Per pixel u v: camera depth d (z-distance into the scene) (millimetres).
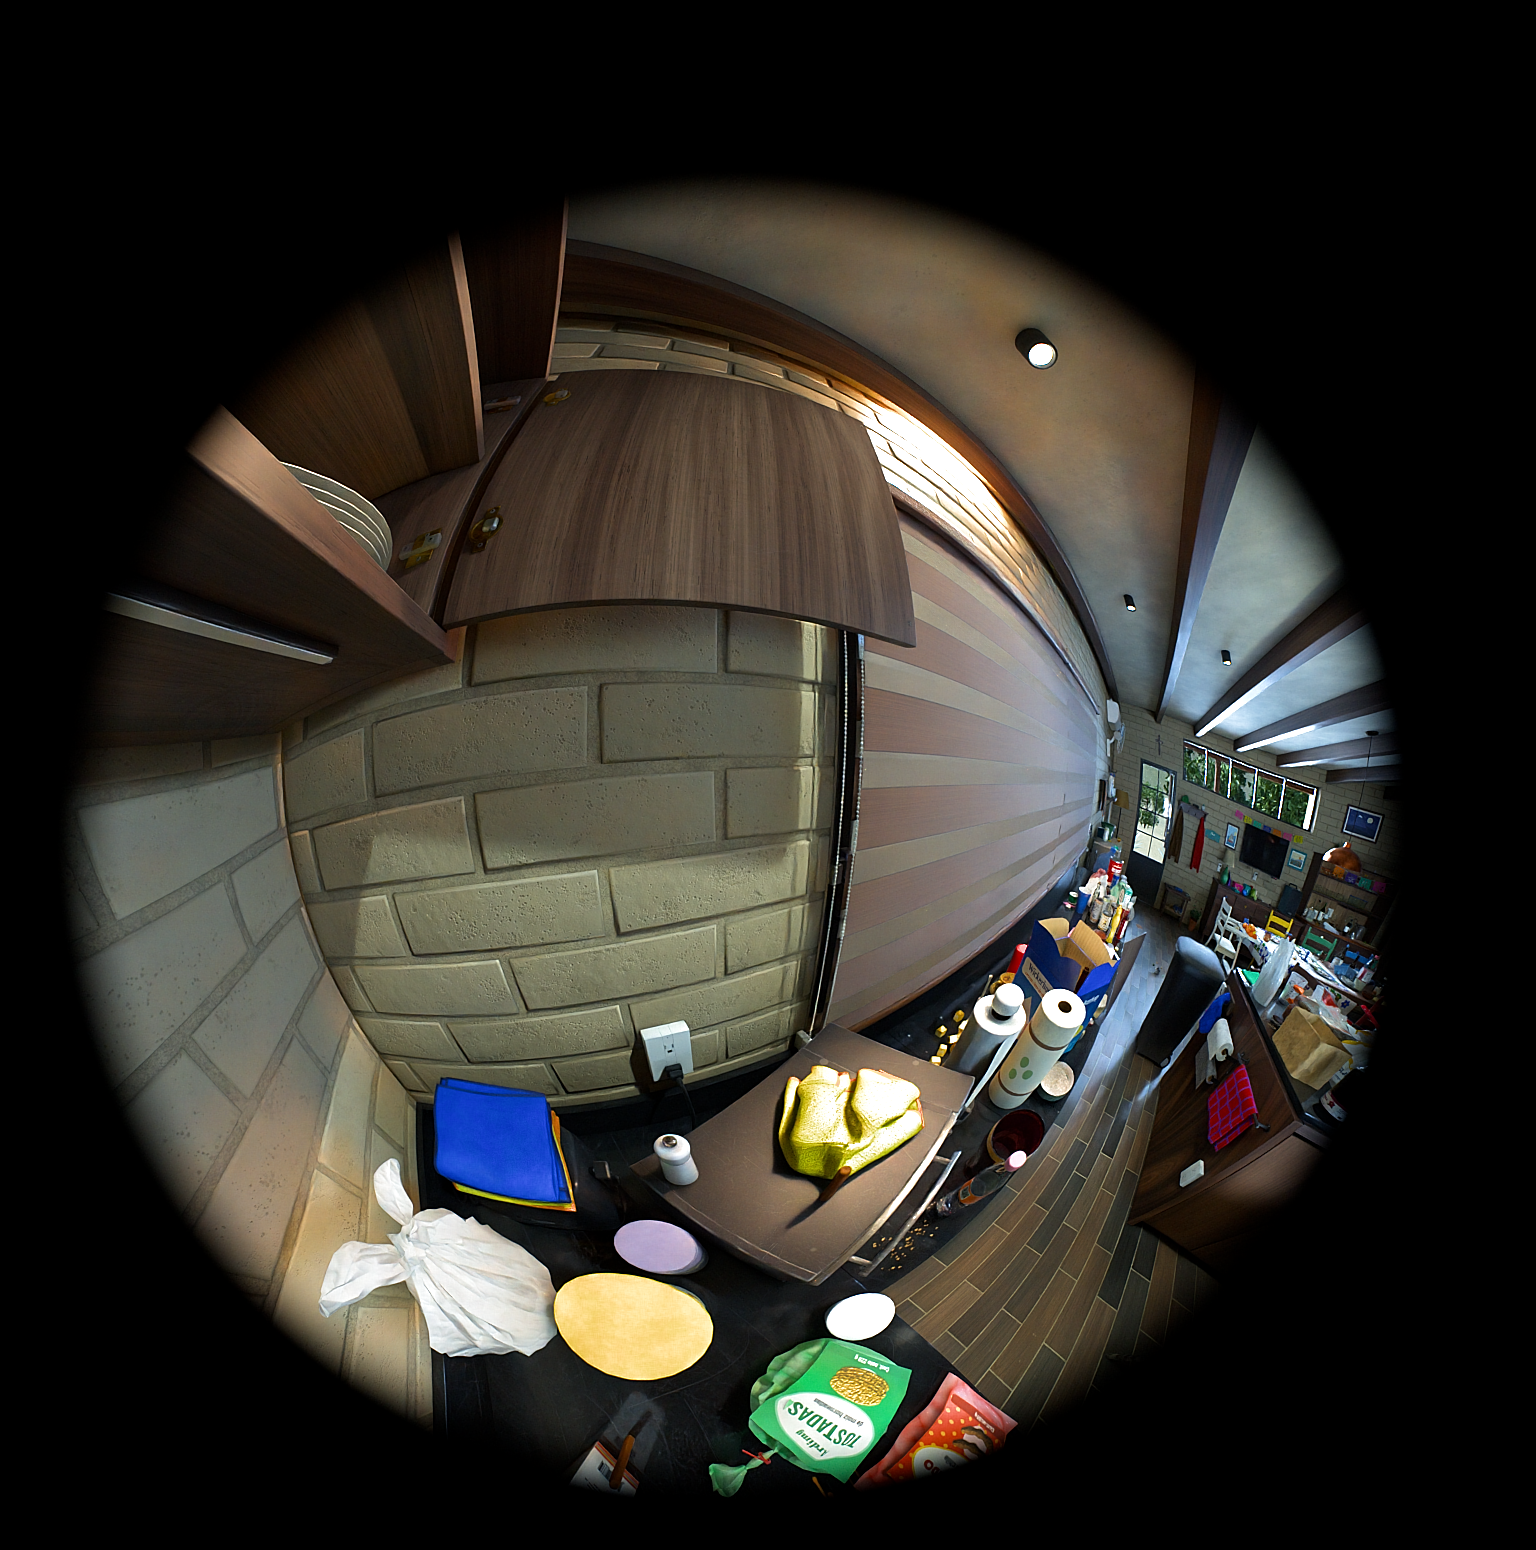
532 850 384
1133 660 1256
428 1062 354
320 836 222
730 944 537
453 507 143
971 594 530
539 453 152
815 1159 275
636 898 455
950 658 530
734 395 171
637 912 460
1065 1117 718
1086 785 1400
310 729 177
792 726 488
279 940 120
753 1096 412
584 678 363
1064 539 598
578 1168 287
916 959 703
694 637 399
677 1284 163
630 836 433
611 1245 234
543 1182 210
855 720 580
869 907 574
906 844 576
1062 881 1518
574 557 231
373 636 114
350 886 264
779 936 575
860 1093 352
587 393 109
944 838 629
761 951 567
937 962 762
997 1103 469
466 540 175
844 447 252
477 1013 387
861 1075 395
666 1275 183
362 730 239
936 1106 342
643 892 457
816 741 514
